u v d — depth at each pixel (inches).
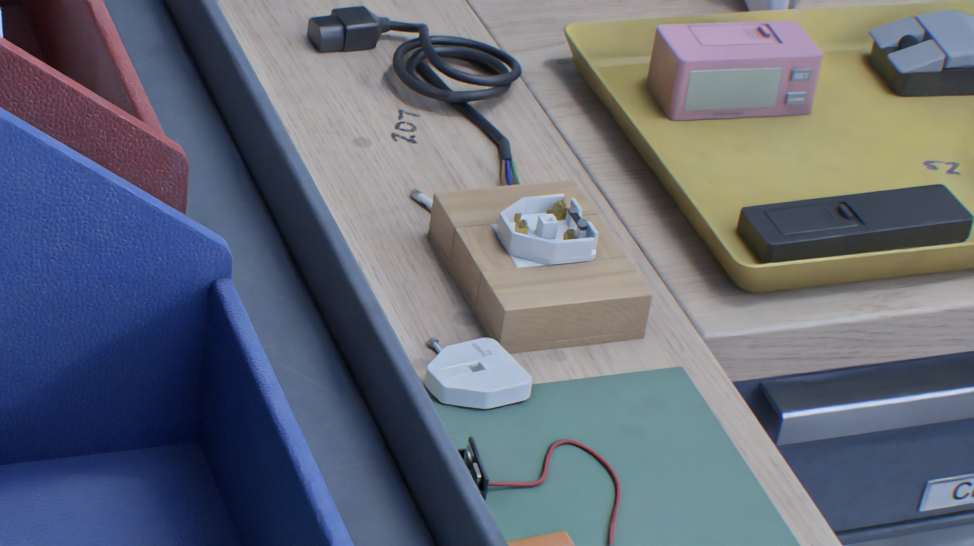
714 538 47.93
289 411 11.54
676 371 52.47
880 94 63.18
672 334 53.73
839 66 64.25
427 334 53.07
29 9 16.56
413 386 13.34
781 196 58.56
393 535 13.03
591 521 48.12
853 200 57.36
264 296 14.76
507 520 47.98
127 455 12.86
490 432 50.26
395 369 13.49
